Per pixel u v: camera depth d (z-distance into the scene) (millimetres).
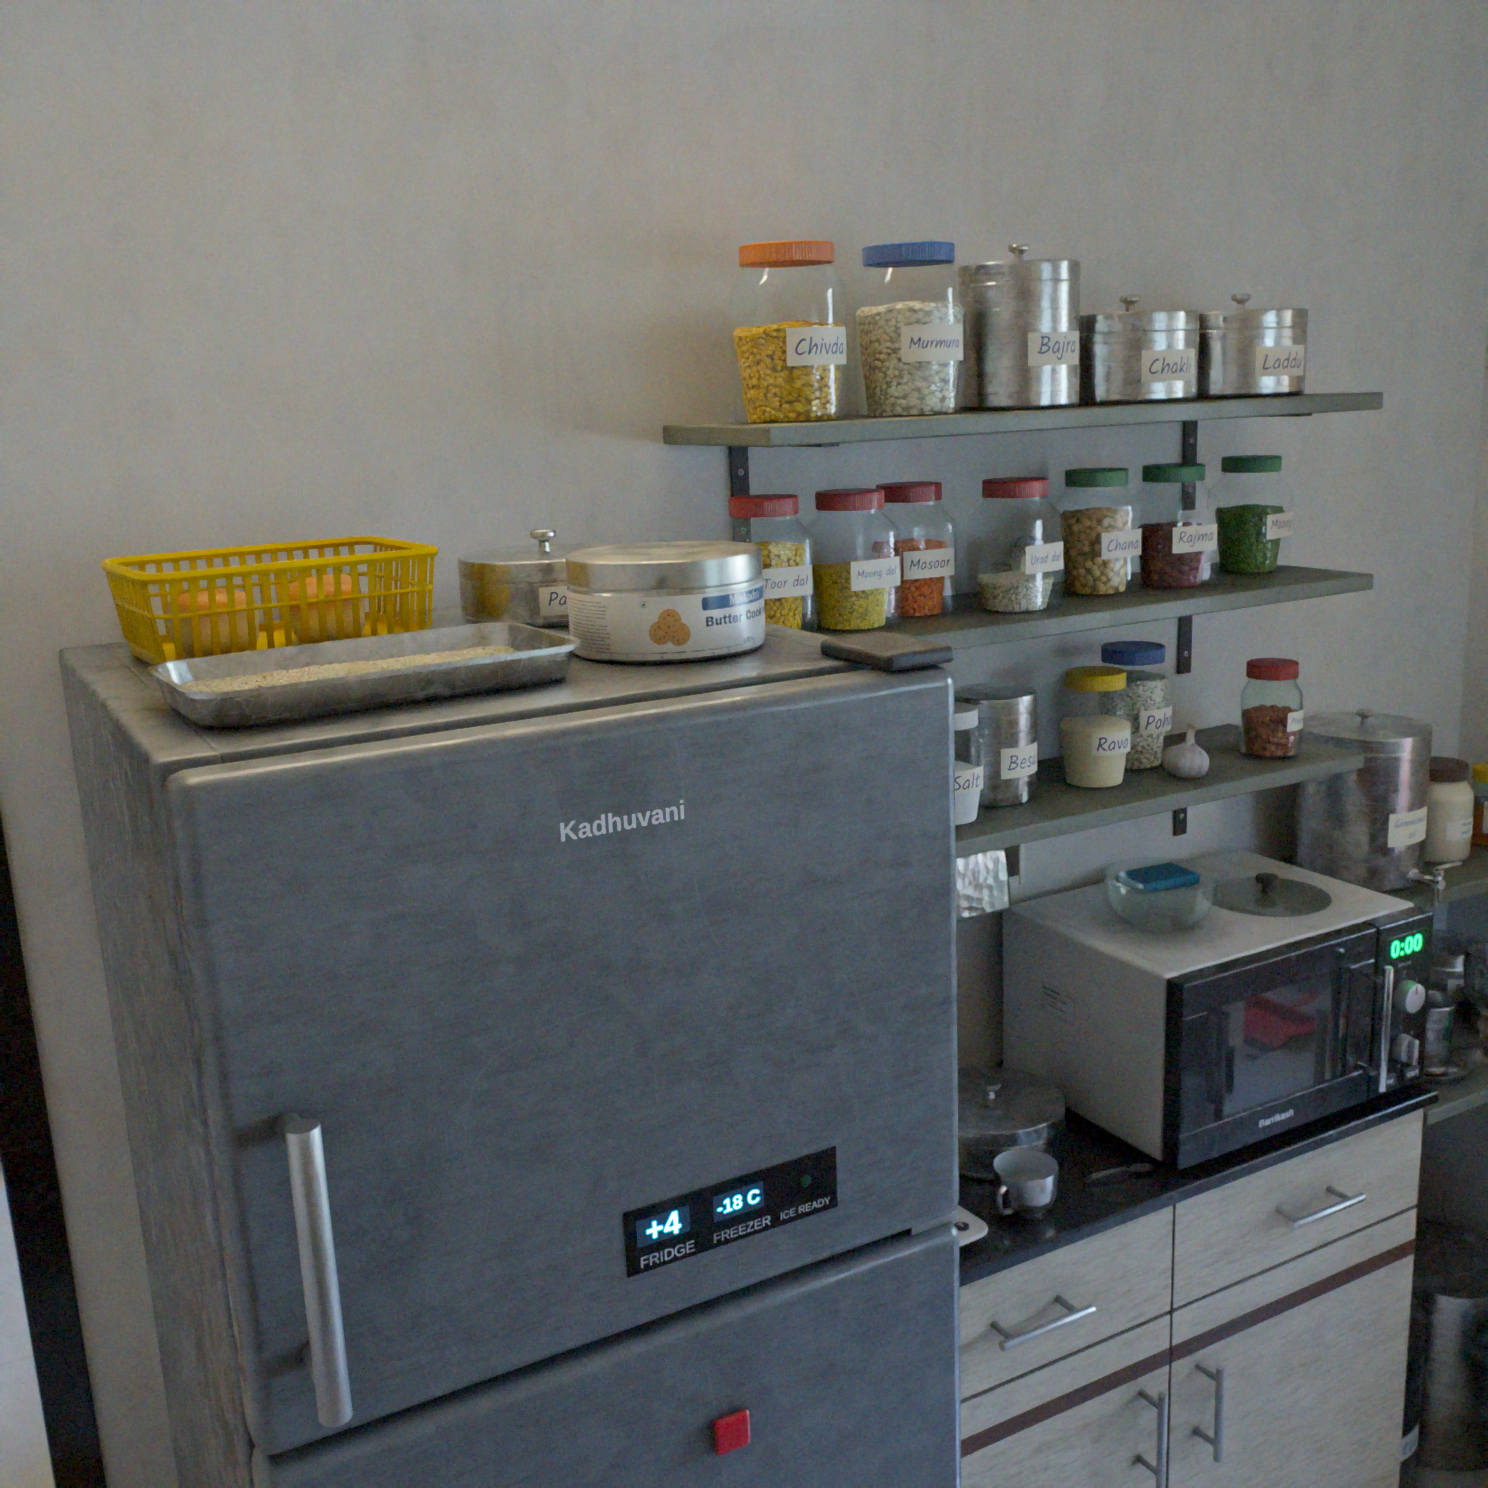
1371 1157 2098
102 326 1487
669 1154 1168
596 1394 1175
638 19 1694
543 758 1057
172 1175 1268
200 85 1491
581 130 1685
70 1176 1619
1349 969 1993
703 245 1780
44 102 1429
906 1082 1271
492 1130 1090
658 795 1107
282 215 1549
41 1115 1585
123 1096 1582
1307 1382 2119
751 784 1144
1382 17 2241
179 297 1516
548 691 1174
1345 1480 2207
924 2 1865
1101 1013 1982
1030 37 1949
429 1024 1051
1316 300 2279
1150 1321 1938
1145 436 2163
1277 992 1942
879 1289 1298
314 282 1576
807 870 1183
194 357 1533
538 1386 1150
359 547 1648
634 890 1111
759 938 1172
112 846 1302
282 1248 1028
